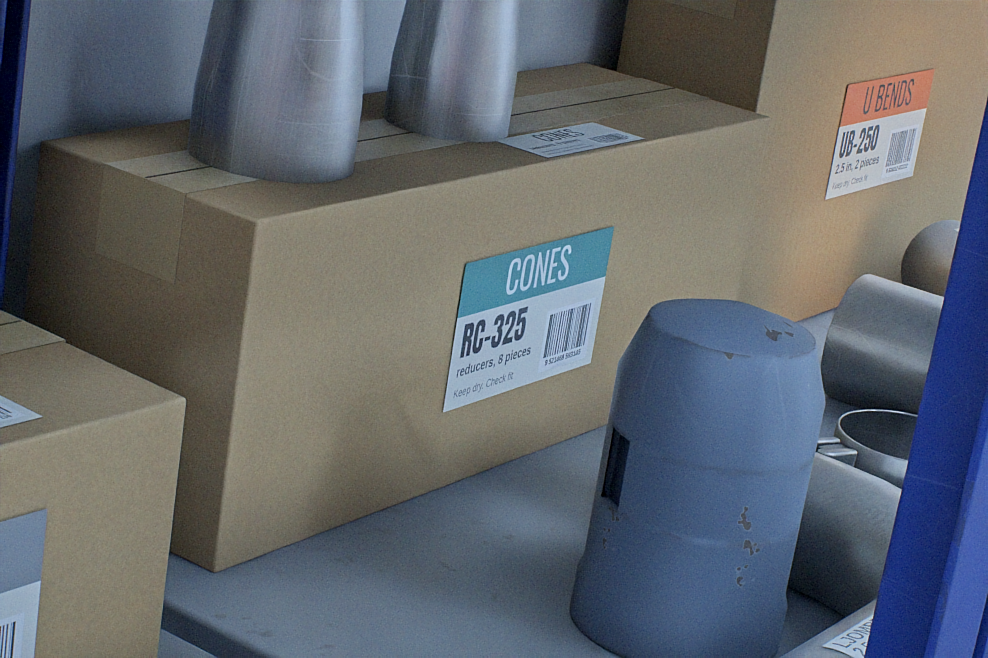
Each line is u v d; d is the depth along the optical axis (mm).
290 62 987
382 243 1017
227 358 962
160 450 817
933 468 719
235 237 948
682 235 1245
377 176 1035
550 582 1033
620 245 1192
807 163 1419
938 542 722
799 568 1042
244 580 986
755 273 1405
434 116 1118
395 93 1129
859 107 1455
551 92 1261
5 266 1025
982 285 700
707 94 1359
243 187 984
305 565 1011
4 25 936
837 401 1337
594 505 989
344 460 1043
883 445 1203
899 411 1302
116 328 998
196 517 988
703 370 934
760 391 934
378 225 1010
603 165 1154
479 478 1139
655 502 950
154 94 1088
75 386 814
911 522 727
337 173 1017
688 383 936
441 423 1101
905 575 731
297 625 953
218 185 980
